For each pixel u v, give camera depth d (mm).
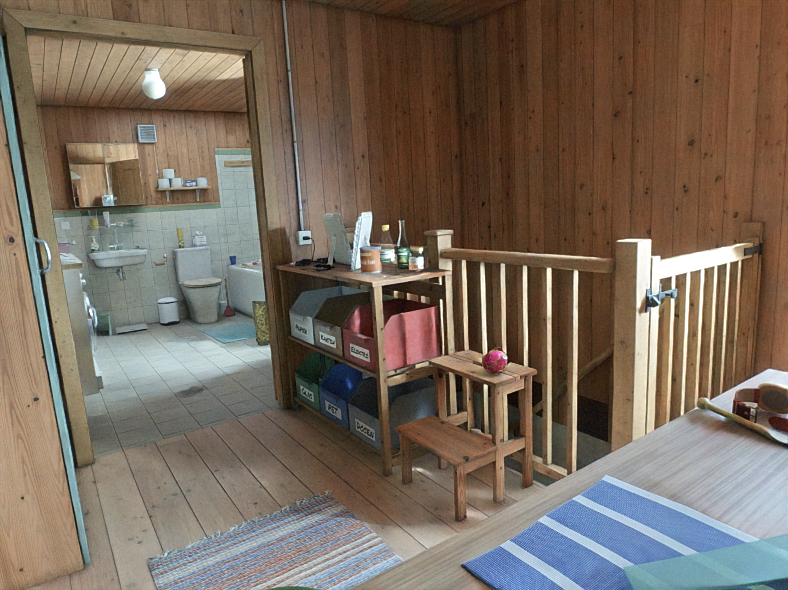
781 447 547
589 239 2891
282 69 2868
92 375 3547
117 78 4251
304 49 2925
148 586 1678
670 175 2473
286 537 1889
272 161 2880
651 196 2565
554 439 3309
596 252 2867
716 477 500
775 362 2215
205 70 4191
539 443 3420
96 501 2204
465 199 3667
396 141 3337
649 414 1819
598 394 2988
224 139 6029
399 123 3334
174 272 5881
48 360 1654
